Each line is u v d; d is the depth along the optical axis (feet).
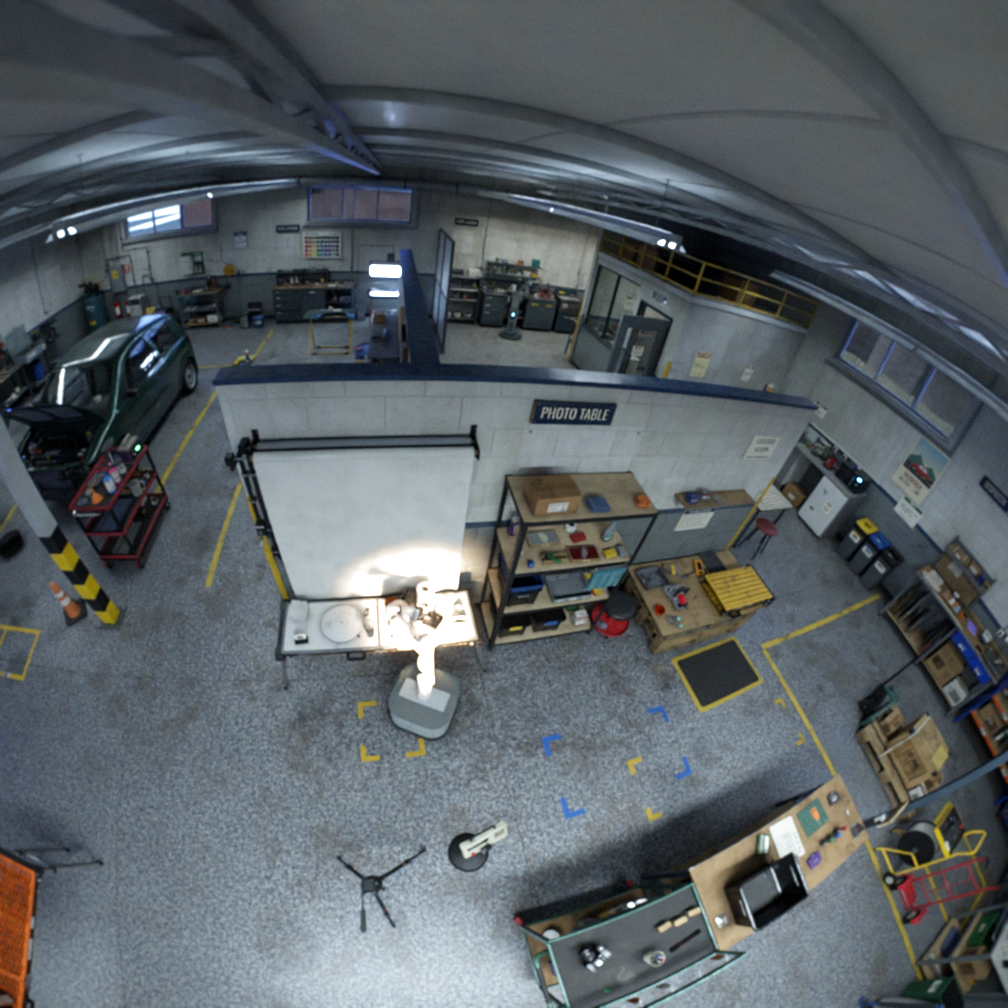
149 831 5.451
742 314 17.638
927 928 3.643
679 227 23.797
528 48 2.224
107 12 0.637
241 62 1.503
